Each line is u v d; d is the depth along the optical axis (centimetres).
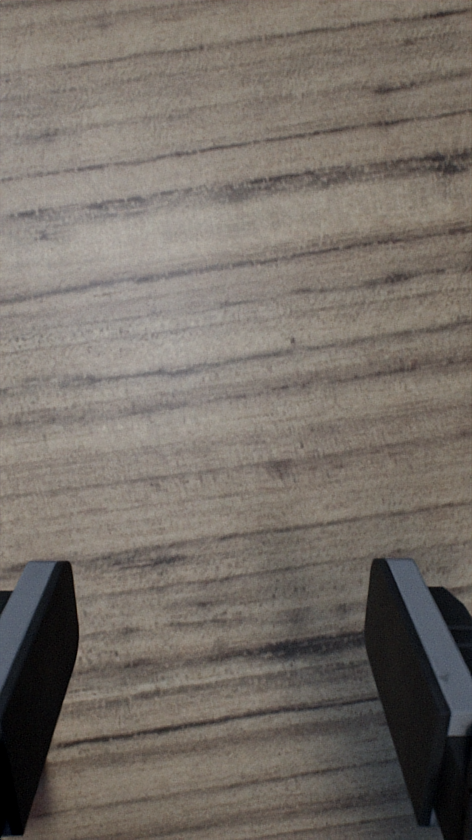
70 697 46.0
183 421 45.7
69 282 45.4
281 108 45.3
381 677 10.6
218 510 45.8
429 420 45.8
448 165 45.4
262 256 45.5
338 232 45.5
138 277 45.5
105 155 45.3
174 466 45.7
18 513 45.8
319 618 46.0
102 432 45.7
